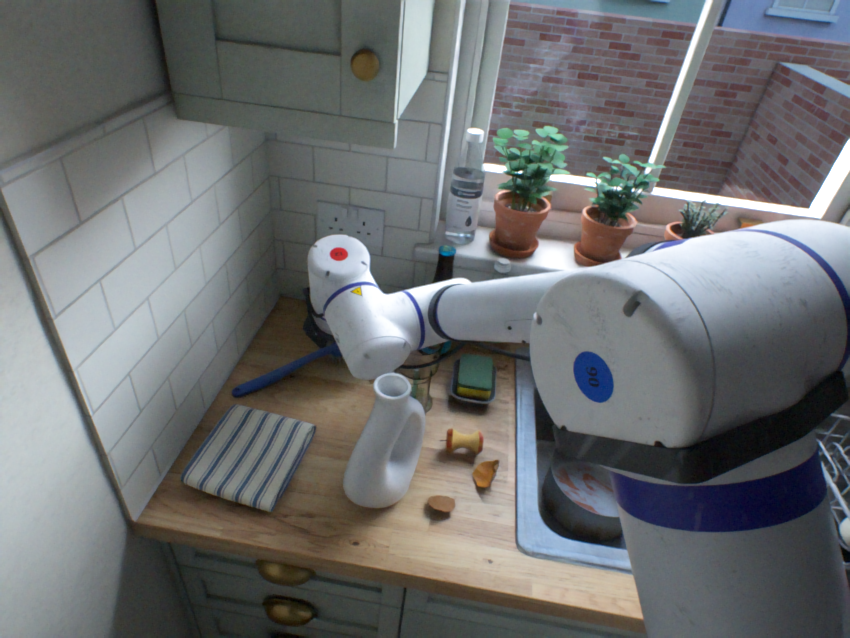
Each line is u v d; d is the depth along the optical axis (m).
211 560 0.904
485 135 1.132
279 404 1.001
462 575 0.770
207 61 0.671
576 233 1.207
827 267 0.315
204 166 0.832
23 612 0.605
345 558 0.775
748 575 0.280
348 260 0.855
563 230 1.207
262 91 0.683
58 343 0.588
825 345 0.299
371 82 0.658
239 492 0.819
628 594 0.770
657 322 0.256
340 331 0.815
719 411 0.261
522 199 1.153
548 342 0.327
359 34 0.628
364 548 0.789
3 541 0.559
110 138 0.611
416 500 0.863
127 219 0.665
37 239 0.530
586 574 0.788
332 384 1.056
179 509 0.812
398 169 1.057
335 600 0.922
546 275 0.619
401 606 0.902
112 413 0.698
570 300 0.302
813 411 0.290
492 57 1.043
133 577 0.832
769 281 0.292
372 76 0.626
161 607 0.944
